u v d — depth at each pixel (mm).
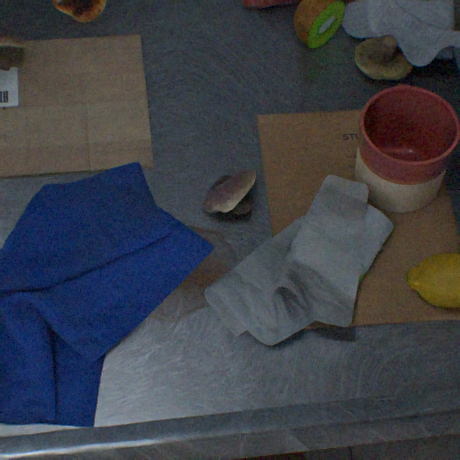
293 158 1159
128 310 1064
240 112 1195
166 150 1166
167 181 1146
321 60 1236
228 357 1043
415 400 1017
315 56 1239
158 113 1191
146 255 1097
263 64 1231
